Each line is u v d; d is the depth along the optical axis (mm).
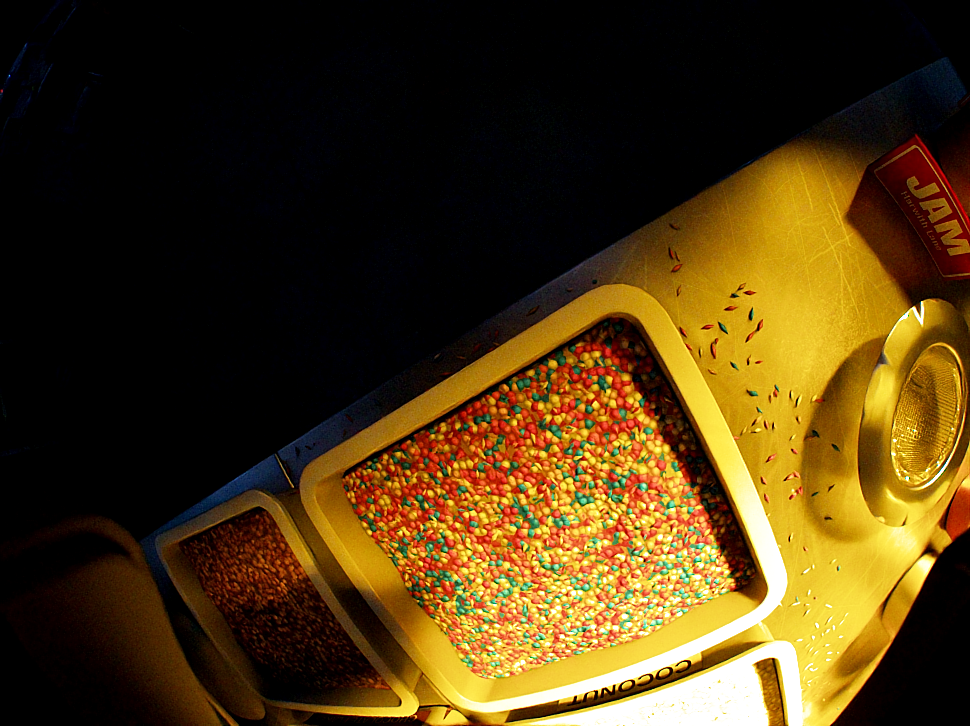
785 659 136
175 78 1510
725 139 938
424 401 178
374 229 1218
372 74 1196
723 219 179
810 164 161
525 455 188
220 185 1394
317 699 228
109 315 1691
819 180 161
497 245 1125
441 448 199
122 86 1716
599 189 1044
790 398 174
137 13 927
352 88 1218
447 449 198
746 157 926
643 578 176
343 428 239
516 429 188
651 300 152
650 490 173
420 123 1162
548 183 1078
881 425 129
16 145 1991
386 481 209
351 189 1232
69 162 1987
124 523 1278
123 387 1674
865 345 159
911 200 127
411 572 209
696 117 954
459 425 196
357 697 222
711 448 148
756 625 171
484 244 1134
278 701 235
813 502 170
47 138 2394
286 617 241
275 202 1316
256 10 1346
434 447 200
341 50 1225
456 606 202
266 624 249
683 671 168
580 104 1037
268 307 1342
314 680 242
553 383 183
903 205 137
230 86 1380
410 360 1210
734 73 904
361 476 213
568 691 169
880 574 152
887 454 127
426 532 204
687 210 183
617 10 976
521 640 195
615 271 195
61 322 1451
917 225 134
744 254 177
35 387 1120
